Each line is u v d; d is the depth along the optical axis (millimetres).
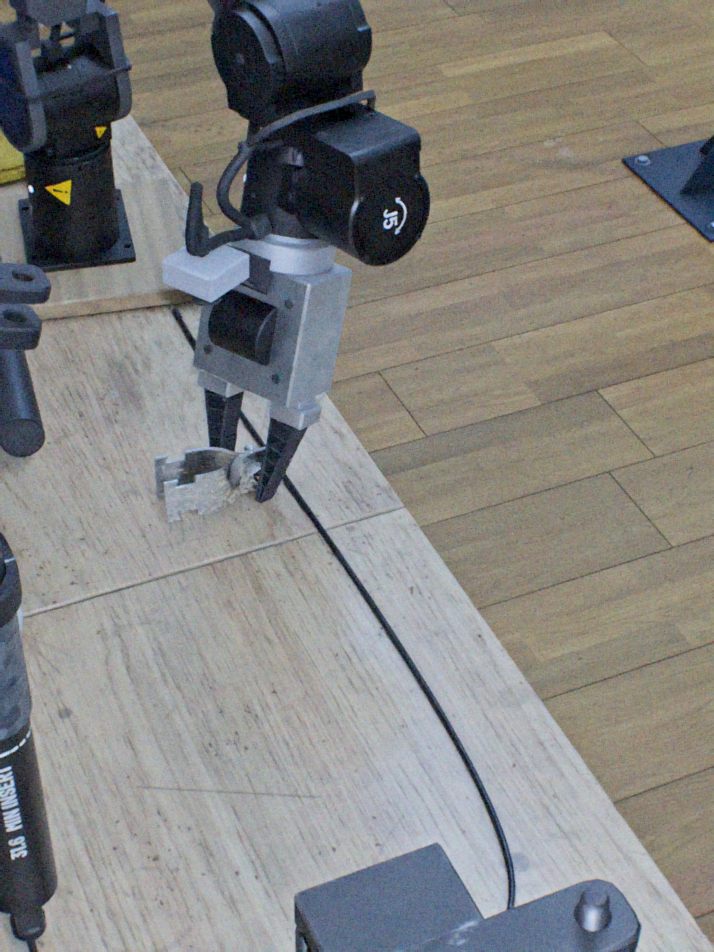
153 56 3503
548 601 2311
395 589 1050
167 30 3592
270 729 965
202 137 3253
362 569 1063
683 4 3695
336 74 973
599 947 339
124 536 1085
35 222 1285
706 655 2236
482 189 3114
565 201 3084
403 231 977
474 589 2328
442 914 345
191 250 965
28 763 678
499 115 3322
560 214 3051
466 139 3251
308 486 1123
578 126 3291
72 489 1120
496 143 3240
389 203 961
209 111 3332
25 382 863
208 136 3256
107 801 925
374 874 353
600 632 2267
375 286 2877
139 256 1301
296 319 1024
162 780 937
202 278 962
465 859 897
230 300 1036
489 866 894
